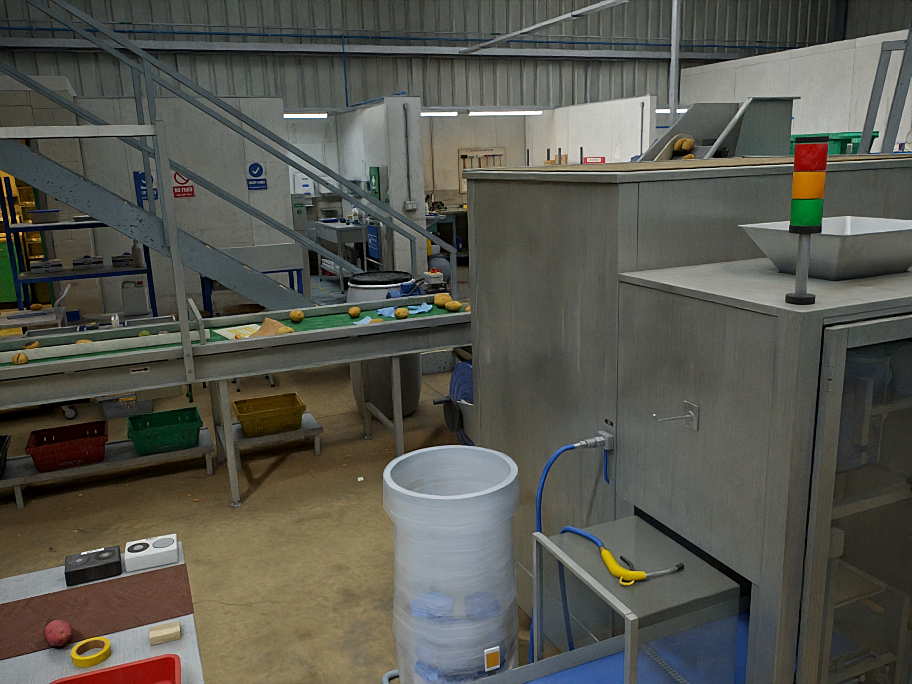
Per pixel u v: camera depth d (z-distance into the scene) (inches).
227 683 103.71
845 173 87.93
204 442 176.30
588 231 82.84
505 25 492.22
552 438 96.30
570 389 90.63
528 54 495.48
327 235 408.70
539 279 94.24
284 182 325.94
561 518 96.76
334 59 455.06
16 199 403.88
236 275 216.57
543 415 97.75
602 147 431.31
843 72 426.86
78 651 60.61
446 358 247.88
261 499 160.13
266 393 233.76
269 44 433.13
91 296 277.02
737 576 94.75
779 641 64.15
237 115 206.36
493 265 105.80
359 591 124.67
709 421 68.62
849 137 213.71
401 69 471.89
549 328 93.46
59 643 60.99
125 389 145.10
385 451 183.83
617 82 532.60
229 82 436.15
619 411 81.68
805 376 58.89
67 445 162.08
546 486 99.45
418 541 86.99
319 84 454.83
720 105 219.63
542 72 509.01
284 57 443.88
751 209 83.62
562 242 88.11
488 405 113.38
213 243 319.77
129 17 410.16
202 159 311.37
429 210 473.84
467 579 86.92
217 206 317.37
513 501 88.40
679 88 554.72
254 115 315.68
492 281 106.74
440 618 96.57
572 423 91.21
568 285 88.08
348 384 240.06
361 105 466.87
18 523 153.08
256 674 105.32
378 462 177.32
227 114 311.56
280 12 438.07
